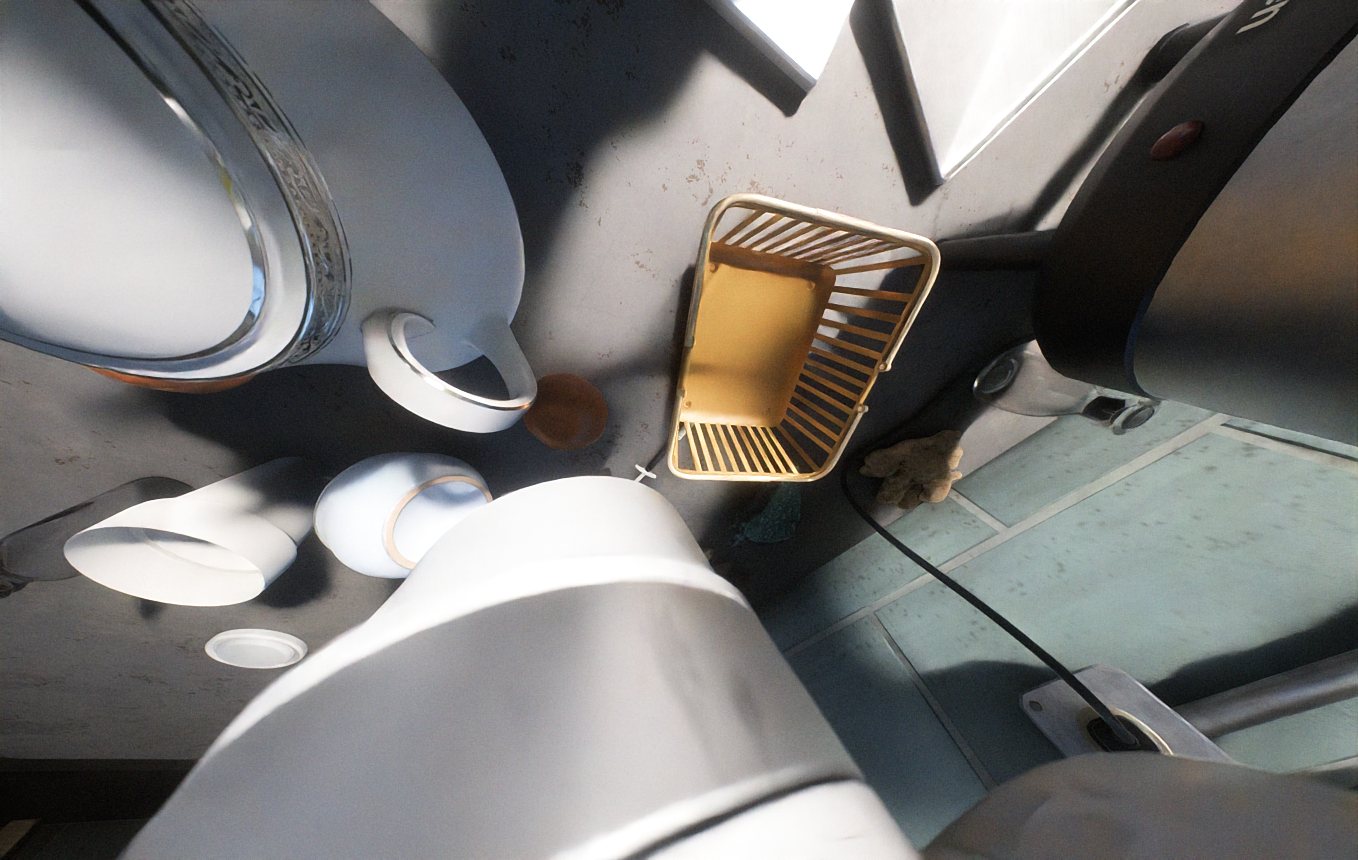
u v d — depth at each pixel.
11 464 0.211
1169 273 0.130
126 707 0.383
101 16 0.051
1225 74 0.114
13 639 0.295
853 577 0.450
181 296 0.069
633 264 0.205
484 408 0.108
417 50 0.111
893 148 0.193
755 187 0.193
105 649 0.322
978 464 0.391
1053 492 0.349
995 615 0.222
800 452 0.256
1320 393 0.114
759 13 0.146
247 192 0.066
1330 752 0.195
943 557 0.388
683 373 0.173
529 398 0.132
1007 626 0.217
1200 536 0.269
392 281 0.101
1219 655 0.235
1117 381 0.173
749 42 0.158
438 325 0.131
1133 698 0.230
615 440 0.281
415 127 0.102
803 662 0.436
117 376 0.153
